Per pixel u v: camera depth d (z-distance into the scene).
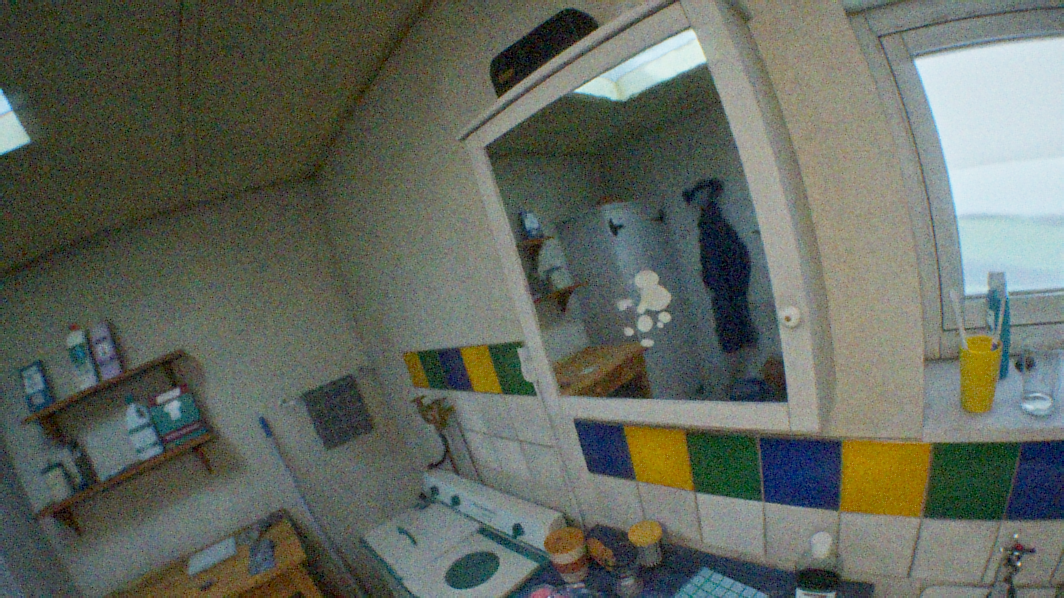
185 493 1.311
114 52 0.431
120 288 1.168
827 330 0.494
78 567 0.886
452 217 1.075
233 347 1.516
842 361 0.521
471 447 1.449
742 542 0.745
